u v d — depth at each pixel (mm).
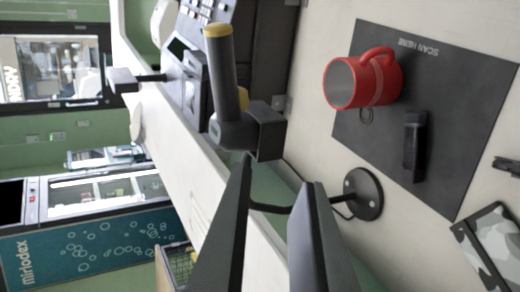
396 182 625
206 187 860
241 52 815
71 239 2763
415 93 571
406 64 580
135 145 4070
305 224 67
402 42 582
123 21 1805
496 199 482
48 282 2839
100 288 2911
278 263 581
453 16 506
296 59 852
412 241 612
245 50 817
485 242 486
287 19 819
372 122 659
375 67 569
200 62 802
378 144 652
